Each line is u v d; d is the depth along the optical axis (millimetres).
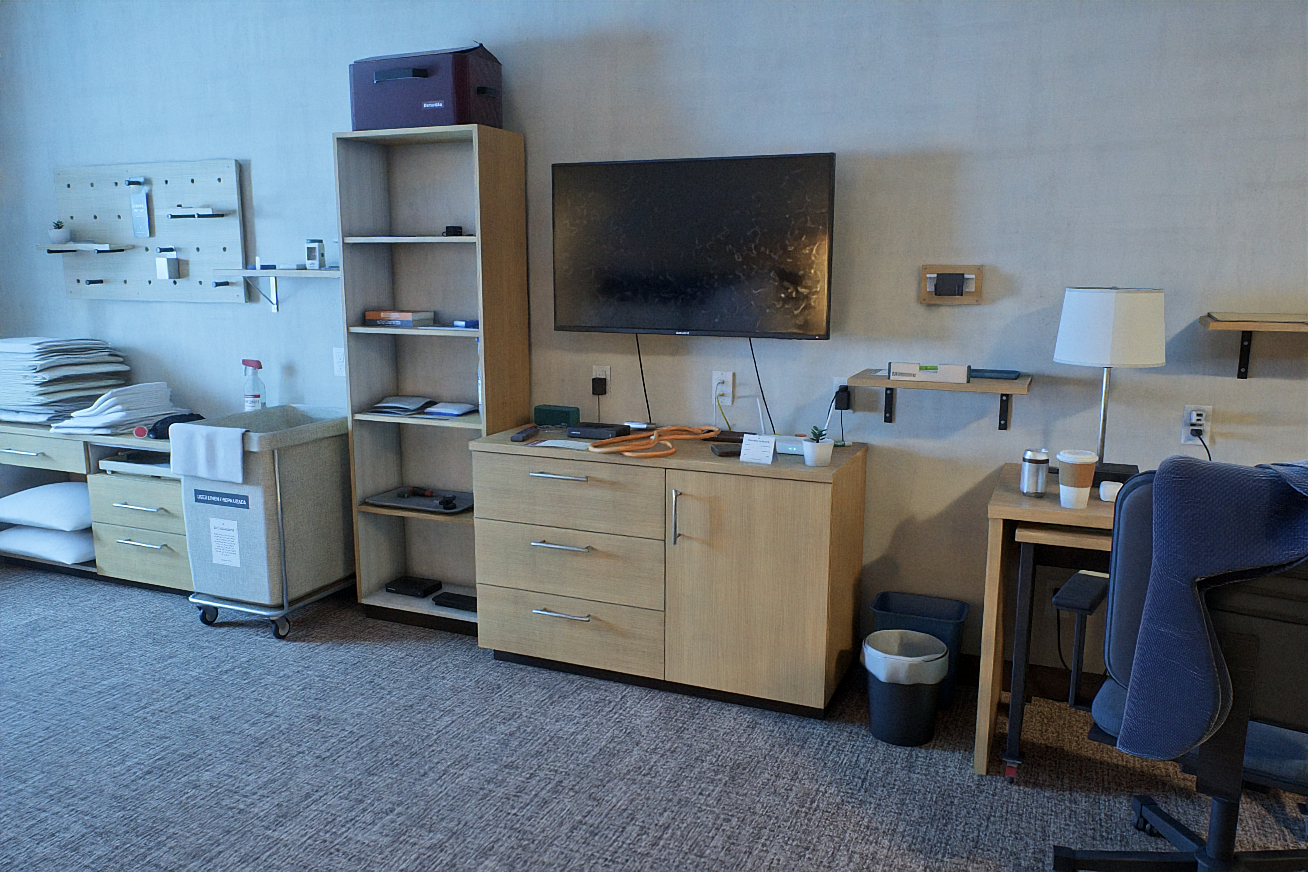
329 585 3843
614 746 2825
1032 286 2960
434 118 3313
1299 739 1839
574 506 3121
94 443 4053
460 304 3720
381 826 2428
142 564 4030
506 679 3271
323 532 3726
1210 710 1681
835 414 3261
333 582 3850
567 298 3417
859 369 3205
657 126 3339
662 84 3308
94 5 4243
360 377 3685
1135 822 2399
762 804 2527
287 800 2543
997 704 2990
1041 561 2883
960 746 2827
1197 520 1706
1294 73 2620
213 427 3488
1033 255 2945
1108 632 1888
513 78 3520
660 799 2550
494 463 3213
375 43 3722
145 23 4148
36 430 4136
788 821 2451
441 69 3270
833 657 2967
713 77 3236
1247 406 2790
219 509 3554
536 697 3138
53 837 2380
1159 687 1745
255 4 3910
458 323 3544
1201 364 2818
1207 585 1735
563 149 3489
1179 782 2635
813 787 2608
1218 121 2705
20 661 3411
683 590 3018
